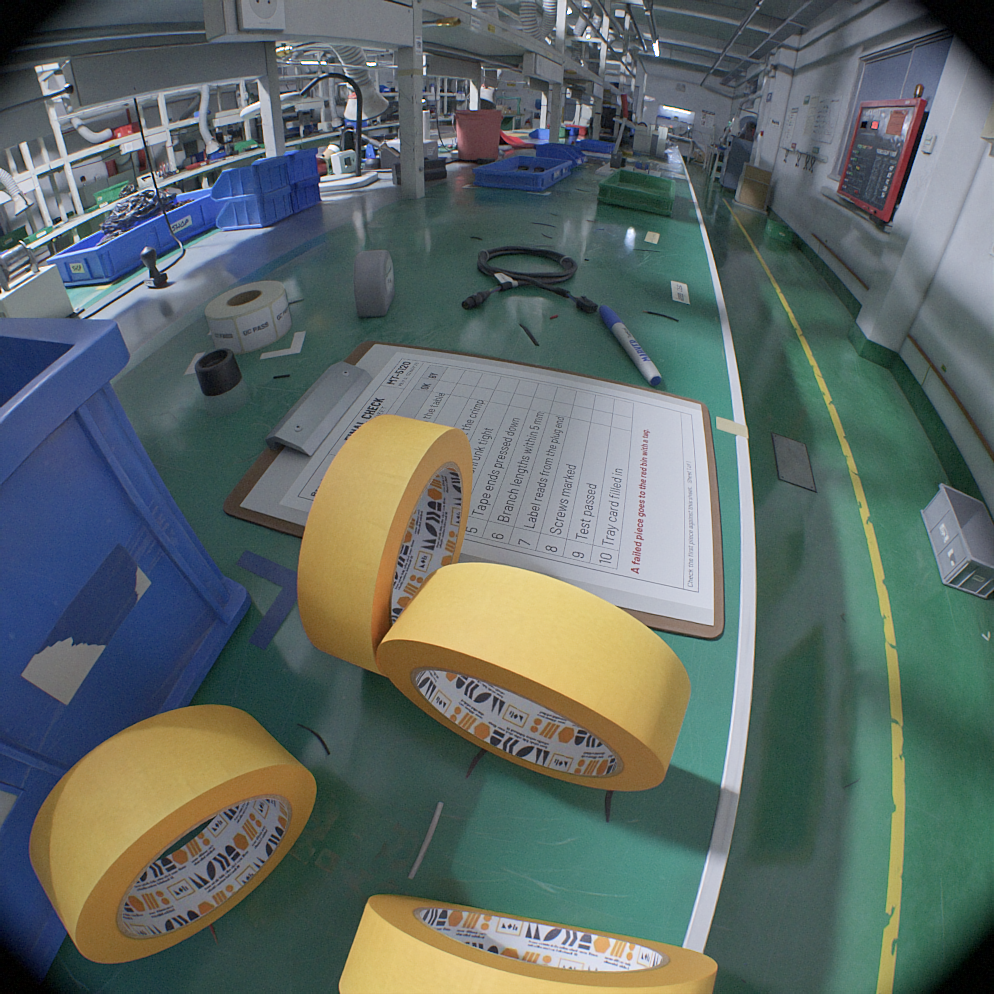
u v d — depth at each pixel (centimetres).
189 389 37.8
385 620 16.2
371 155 143.6
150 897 9.9
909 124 159.7
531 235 68.1
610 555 26.2
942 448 162.7
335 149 136.5
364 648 15.6
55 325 12.1
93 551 13.1
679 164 208.3
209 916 11.1
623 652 11.7
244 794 10.7
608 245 67.0
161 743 9.6
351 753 18.8
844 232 297.1
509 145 193.7
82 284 70.3
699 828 16.4
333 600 15.0
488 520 27.7
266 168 70.3
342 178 106.4
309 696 20.5
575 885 15.0
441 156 151.5
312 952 12.2
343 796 17.4
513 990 5.9
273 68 69.6
